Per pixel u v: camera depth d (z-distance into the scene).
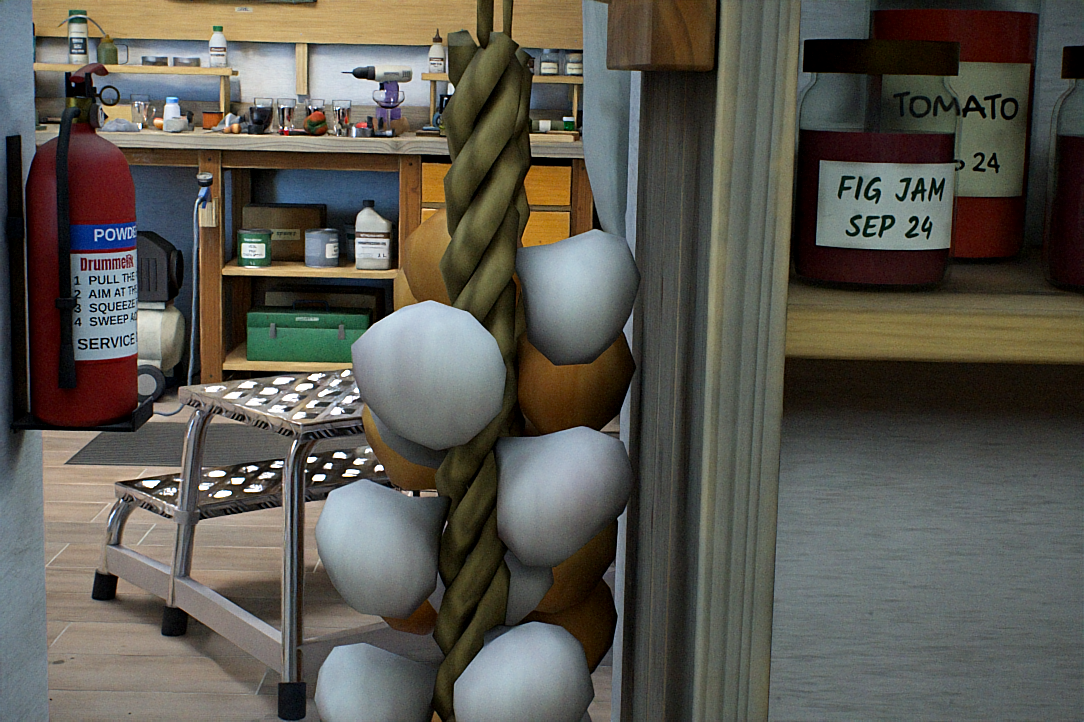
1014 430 1.009
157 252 5.891
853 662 1.031
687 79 0.642
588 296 0.579
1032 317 0.705
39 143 5.618
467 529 0.599
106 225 2.452
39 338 2.476
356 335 5.834
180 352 5.999
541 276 0.589
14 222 2.457
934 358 0.708
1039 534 1.019
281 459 4.007
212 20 6.200
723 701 0.559
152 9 6.193
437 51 6.147
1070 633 1.028
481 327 0.561
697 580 0.555
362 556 0.576
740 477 0.547
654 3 0.524
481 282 0.587
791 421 1.008
